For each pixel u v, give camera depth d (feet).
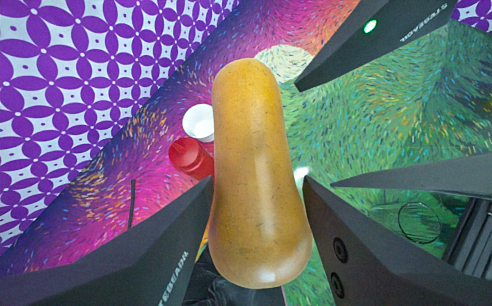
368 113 1.483
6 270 1.356
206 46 1.772
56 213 1.442
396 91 1.516
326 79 0.334
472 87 1.481
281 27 1.770
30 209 1.369
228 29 1.808
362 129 1.452
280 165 0.304
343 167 1.385
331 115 1.500
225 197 0.295
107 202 1.438
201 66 1.714
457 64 1.542
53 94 1.097
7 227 1.310
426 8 0.268
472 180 0.179
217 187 0.324
